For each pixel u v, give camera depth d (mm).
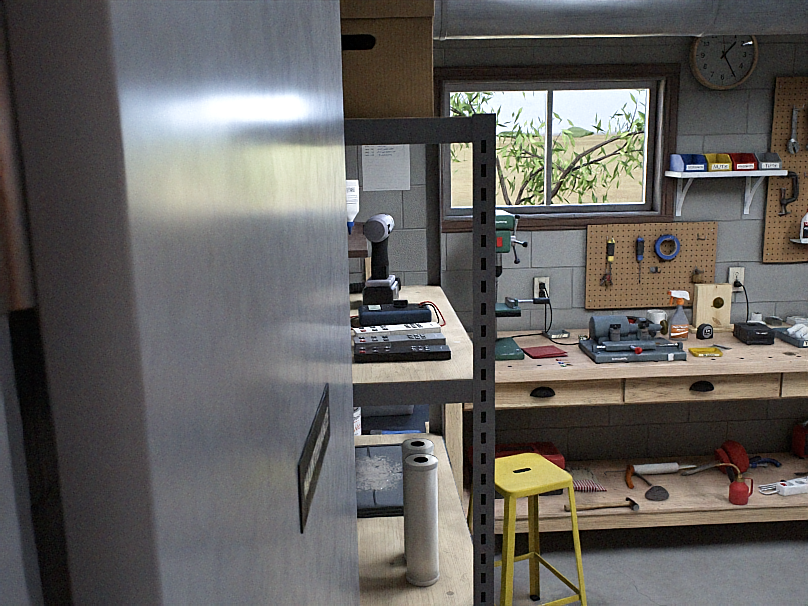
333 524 895
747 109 3660
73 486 289
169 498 309
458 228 3687
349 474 1112
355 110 1605
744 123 3672
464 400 1362
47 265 273
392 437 2284
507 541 2680
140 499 290
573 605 3131
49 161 266
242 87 454
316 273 779
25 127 263
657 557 3472
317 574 748
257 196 492
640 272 3762
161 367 302
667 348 3309
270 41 546
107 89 261
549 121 3708
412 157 3620
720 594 3185
